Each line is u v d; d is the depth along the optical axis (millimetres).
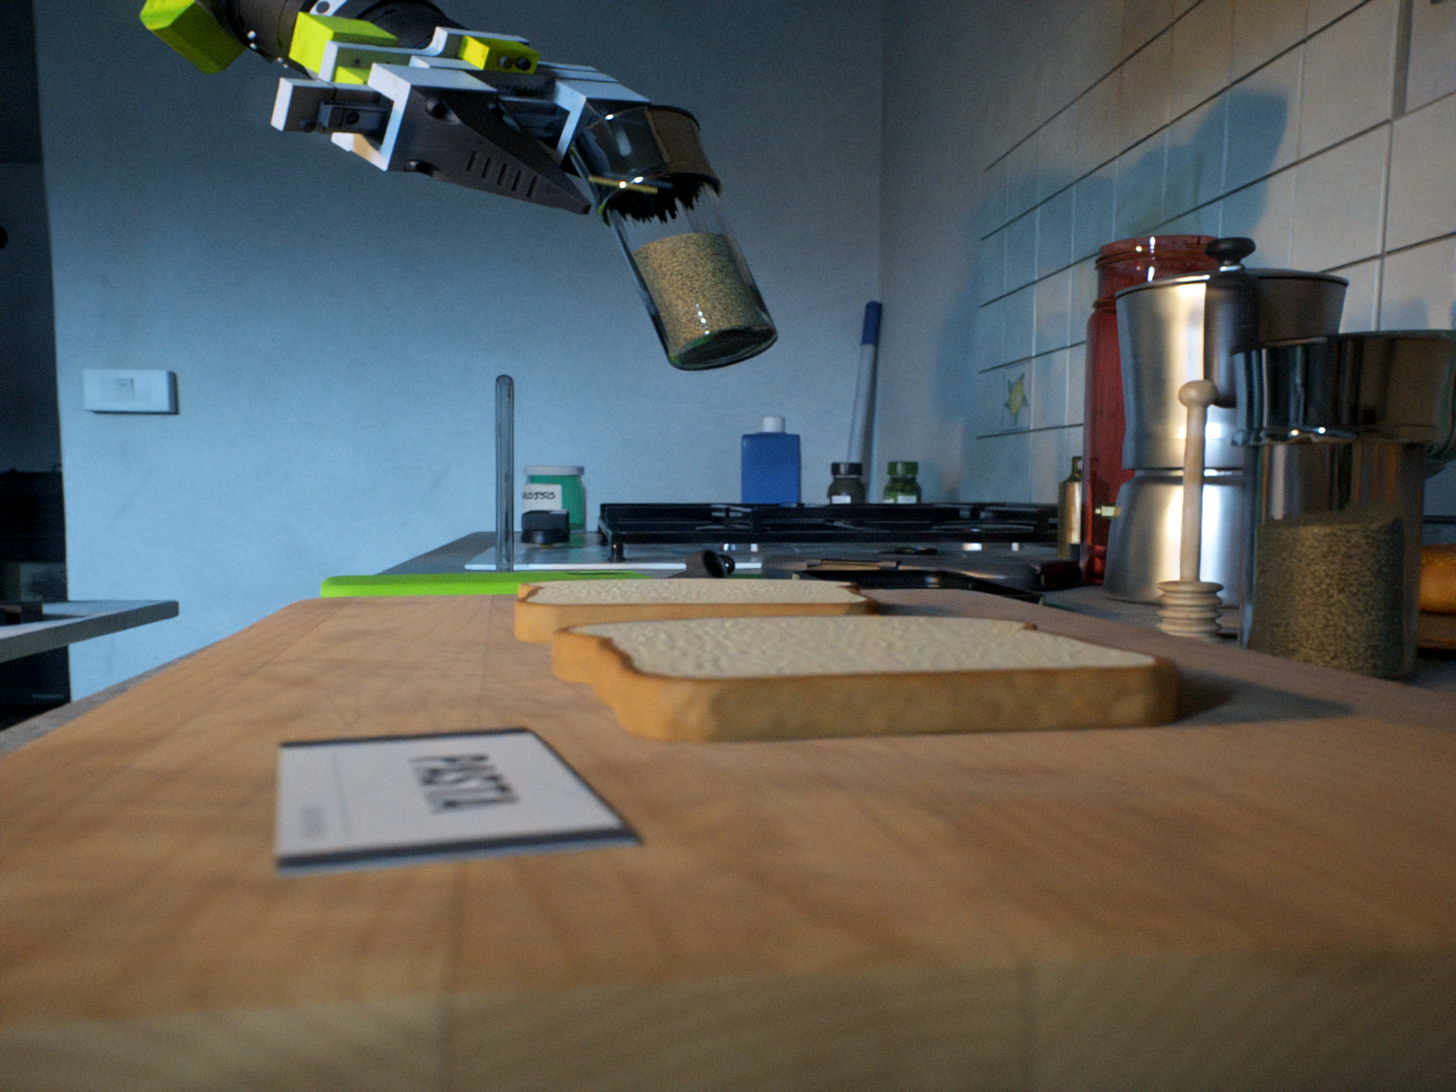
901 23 2046
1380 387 341
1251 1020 112
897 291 2079
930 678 203
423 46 529
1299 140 928
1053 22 1415
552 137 566
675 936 113
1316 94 904
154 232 2063
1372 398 342
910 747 194
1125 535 609
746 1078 106
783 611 325
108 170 2052
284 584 2127
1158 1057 111
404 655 301
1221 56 1033
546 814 153
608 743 197
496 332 2134
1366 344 339
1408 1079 115
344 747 192
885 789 167
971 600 448
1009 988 109
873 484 2215
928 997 108
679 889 126
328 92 474
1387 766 184
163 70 2053
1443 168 775
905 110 2025
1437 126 781
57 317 2064
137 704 235
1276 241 949
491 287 2125
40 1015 99
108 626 640
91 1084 98
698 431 2180
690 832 146
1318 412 345
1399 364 341
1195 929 116
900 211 2050
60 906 123
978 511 1043
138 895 126
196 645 2120
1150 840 144
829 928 115
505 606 424
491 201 2116
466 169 496
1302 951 113
